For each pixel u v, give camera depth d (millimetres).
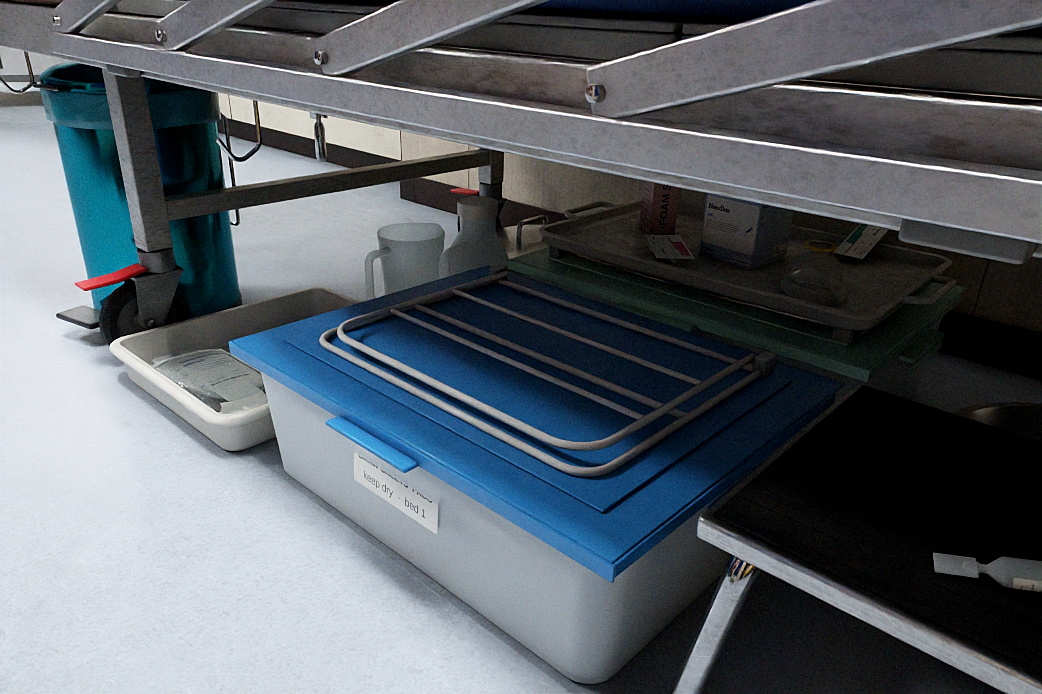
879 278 1070
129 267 1183
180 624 723
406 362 842
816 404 788
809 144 357
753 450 703
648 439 694
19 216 1933
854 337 940
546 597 650
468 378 811
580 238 1209
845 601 476
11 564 792
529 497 627
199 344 1236
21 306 1409
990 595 469
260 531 848
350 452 805
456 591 754
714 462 683
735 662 699
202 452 988
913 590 469
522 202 1910
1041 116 317
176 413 1063
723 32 363
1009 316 1257
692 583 738
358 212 2072
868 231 1161
